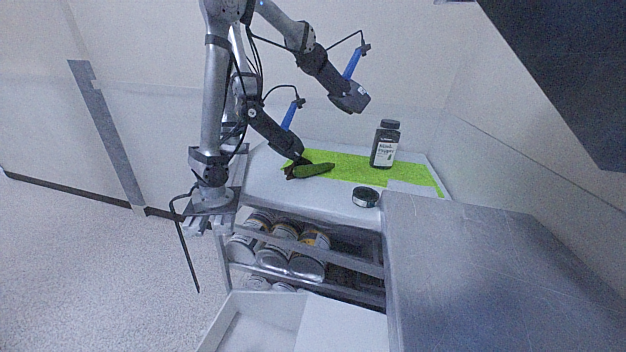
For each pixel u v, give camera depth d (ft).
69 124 5.952
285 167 2.866
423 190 2.462
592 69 0.842
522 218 1.361
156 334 3.913
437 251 1.082
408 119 3.519
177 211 6.438
